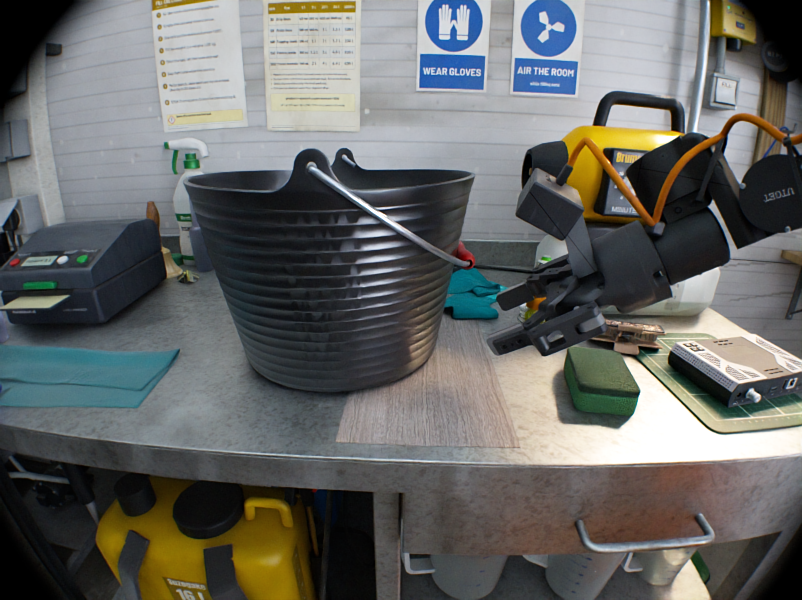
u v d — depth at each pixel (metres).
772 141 0.811
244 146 0.882
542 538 0.405
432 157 0.883
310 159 0.301
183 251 0.888
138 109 0.850
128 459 0.365
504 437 0.379
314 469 0.358
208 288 0.760
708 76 0.759
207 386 0.450
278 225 0.329
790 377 0.423
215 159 0.894
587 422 0.402
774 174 0.240
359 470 0.357
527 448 0.367
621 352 0.536
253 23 0.780
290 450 0.359
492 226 0.939
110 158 0.894
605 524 0.396
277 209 0.322
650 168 0.314
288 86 0.829
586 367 0.443
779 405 0.414
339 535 1.048
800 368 0.429
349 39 0.790
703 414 0.405
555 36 0.774
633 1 0.737
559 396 0.445
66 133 0.869
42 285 0.542
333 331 0.388
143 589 0.622
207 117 0.855
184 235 0.872
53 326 0.586
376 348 0.413
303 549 0.688
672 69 0.786
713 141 0.275
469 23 0.771
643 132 0.587
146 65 0.812
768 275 0.959
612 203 0.572
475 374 0.484
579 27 0.764
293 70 0.816
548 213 0.317
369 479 0.361
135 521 0.613
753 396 0.402
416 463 0.352
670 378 0.475
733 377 0.412
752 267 0.952
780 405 0.414
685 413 0.413
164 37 0.786
